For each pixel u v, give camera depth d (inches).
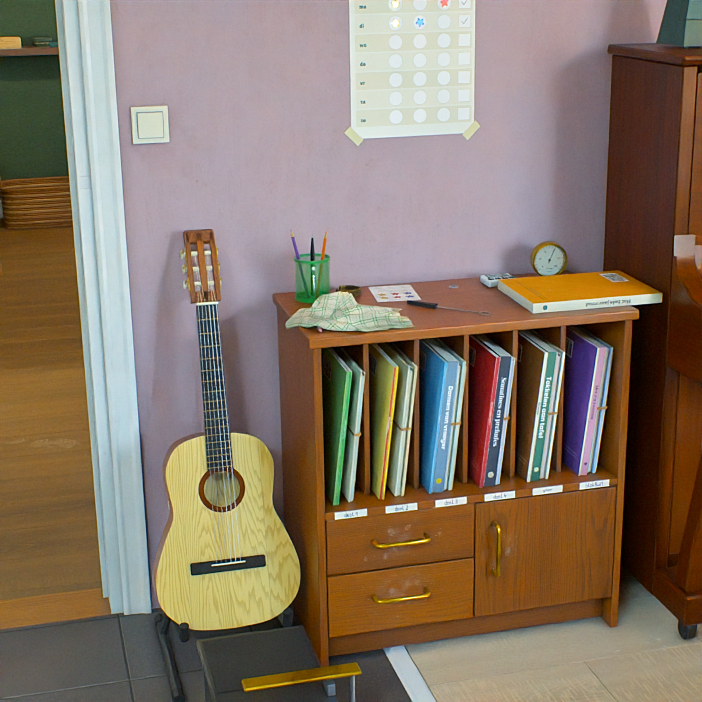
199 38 112.08
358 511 111.14
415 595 113.54
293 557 116.44
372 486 114.97
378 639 117.37
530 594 117.93
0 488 155.21
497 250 124.66
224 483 114.31
